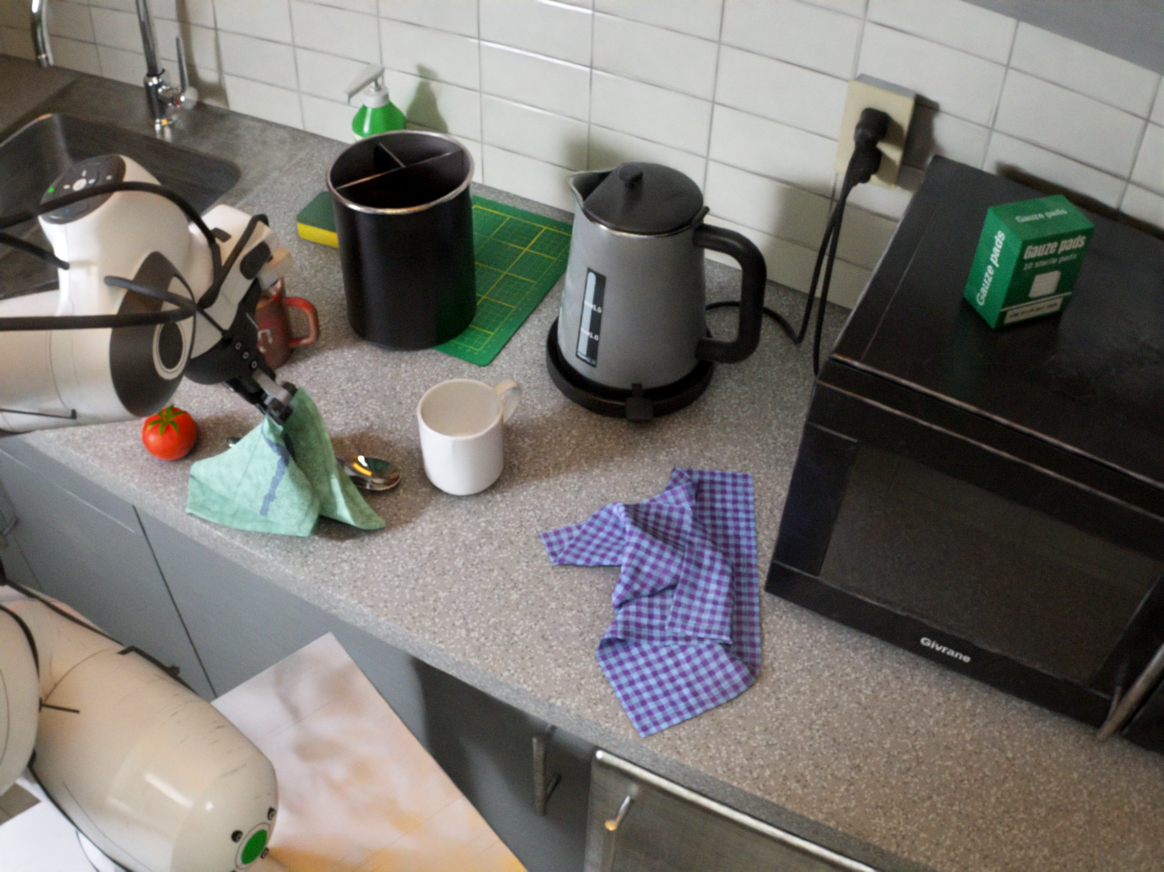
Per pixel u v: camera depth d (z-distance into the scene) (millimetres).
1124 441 787
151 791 533
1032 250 810
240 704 992
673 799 969
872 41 1065
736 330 1275
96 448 1128
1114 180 1026
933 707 950
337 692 1007
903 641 966
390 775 952
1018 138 1054
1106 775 898
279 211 1411
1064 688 903
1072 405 811
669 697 953
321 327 1261
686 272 1086
